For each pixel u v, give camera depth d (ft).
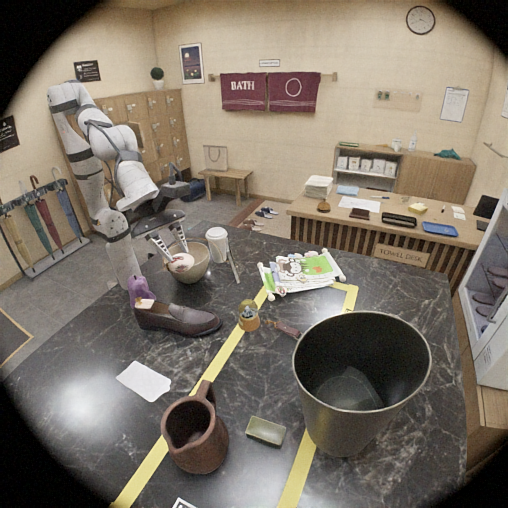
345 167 9.548
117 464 1.743
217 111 10.951
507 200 3.184
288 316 3.043
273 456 1.863
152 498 1.573
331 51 8.283
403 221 4.898
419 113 8.279
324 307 3.159
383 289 3.418
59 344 2.639
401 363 1.773
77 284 7.325
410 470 1.725
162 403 2.189
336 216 5.089
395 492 1.607
